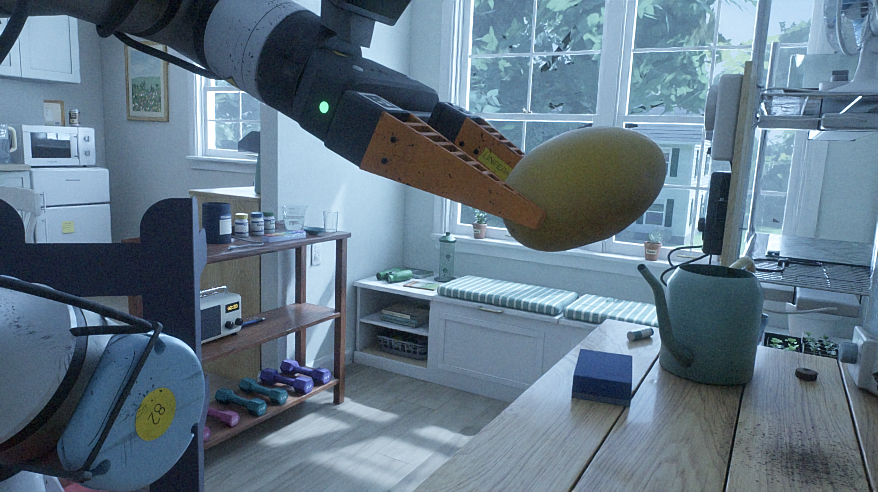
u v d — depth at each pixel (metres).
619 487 0.517
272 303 2.673
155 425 0.348
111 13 0.328
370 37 0.359
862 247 1.736
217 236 2.137
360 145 0.283
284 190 2.610
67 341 0.305
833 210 2.454
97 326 0.317
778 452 0.590
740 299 0.736
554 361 2.624
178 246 1.331
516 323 2.691
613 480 0.528
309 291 2.831
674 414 0.668
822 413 0.688
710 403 0.702
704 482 0.531
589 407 0.676
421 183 0.286
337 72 0.300
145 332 0.335
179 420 0.367
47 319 0.306
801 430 0.642
